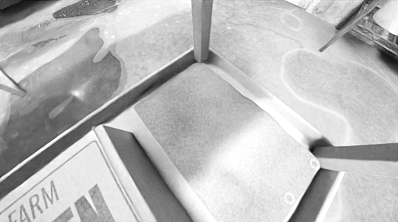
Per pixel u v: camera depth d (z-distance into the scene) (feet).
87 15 2.906
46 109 1.709
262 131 0.769
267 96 0.973
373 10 2.025
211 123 0.854
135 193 0.502
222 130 0.836
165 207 0.578
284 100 1.747
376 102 1.711
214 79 0.972
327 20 2.683
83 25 2.701
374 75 1.962
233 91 0.929
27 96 1.819
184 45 2.301
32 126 1.585
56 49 2.334
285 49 2.244
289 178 0.675
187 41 2.353
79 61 2.155
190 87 0.955
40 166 0.826
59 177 0.523
